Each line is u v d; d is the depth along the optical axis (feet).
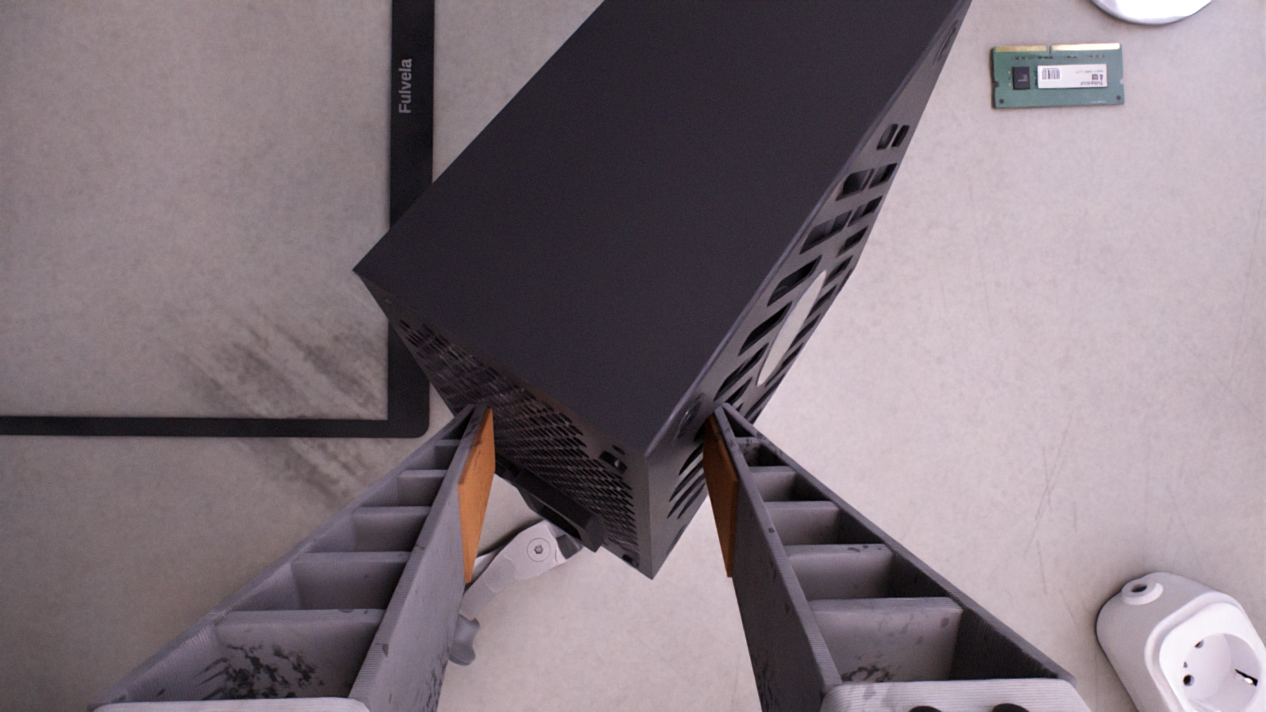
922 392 1.300
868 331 1.289
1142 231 1.329
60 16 1.167
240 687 0.314
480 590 1.198
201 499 1.199
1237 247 1.346
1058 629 1.330
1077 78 1.301
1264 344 1.354
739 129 0.505
